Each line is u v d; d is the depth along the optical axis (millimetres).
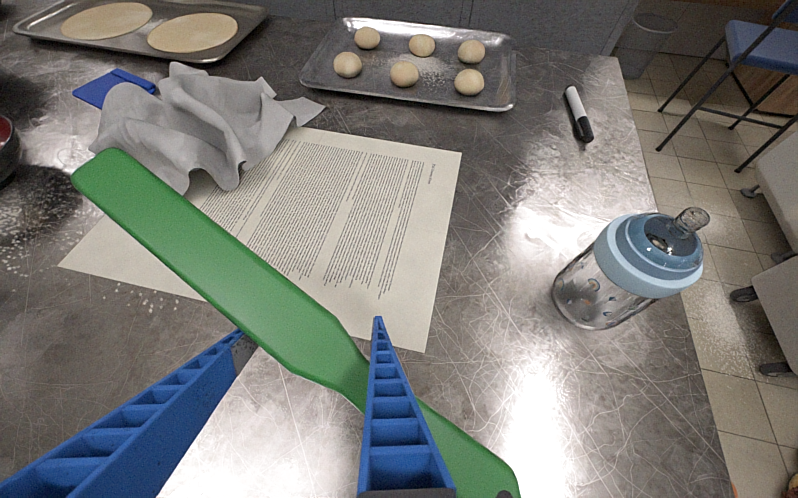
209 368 122
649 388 280
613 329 308
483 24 631
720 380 1067
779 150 1320
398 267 342
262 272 153
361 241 359
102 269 336
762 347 1128
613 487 242
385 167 423
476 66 558
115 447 89
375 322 161
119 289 325
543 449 254
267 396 273
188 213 156
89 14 642
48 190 395
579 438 259
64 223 368
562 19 595
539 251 356
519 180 414
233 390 275
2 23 628
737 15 1985
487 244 360
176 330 303
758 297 1108
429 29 600
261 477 243
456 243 360
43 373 281
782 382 1066
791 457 951
